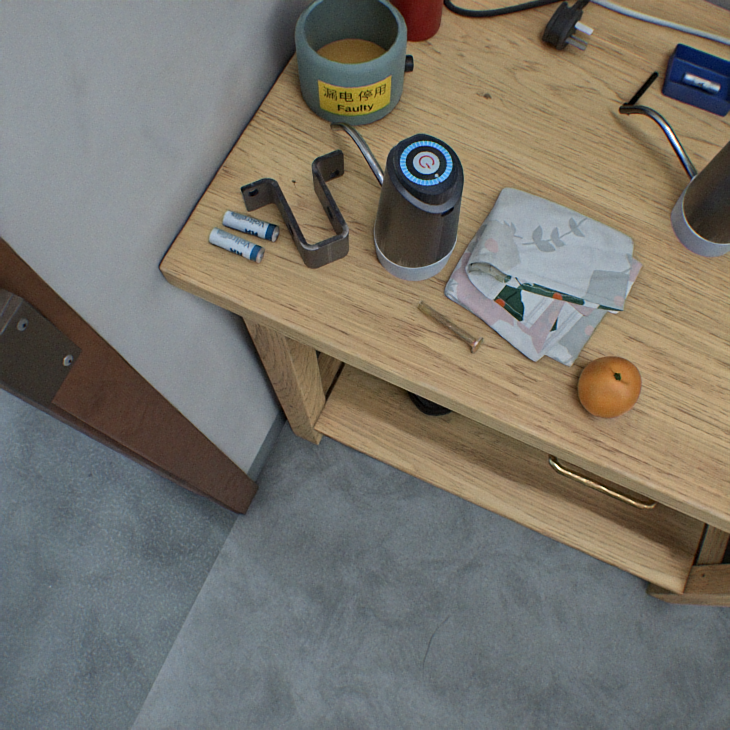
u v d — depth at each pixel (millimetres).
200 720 1228
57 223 432
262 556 1326
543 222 582
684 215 576
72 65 379
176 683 1248
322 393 1181
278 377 981
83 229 462
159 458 760
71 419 554
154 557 1323
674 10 689
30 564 1313
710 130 639
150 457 732
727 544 1311
